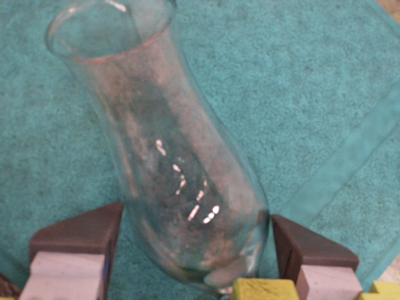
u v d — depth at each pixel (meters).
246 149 0.281
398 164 0.302
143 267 0.259
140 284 0.258
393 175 0.300
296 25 0.298
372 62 0.307
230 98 0.283
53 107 0.259
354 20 0.308
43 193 0.253
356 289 0.168
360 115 0.300
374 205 0.294
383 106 0.305
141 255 0.260
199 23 0.284
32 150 0.254
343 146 0.295
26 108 0.256
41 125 0.257
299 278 0.176
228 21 0.288
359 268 0.287
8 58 0.257
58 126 0.259
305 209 0.284
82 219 0.178
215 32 0.286
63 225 0.168
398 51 0.312
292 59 0.295
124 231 0.259
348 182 0.293
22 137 0.254
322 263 0.177
